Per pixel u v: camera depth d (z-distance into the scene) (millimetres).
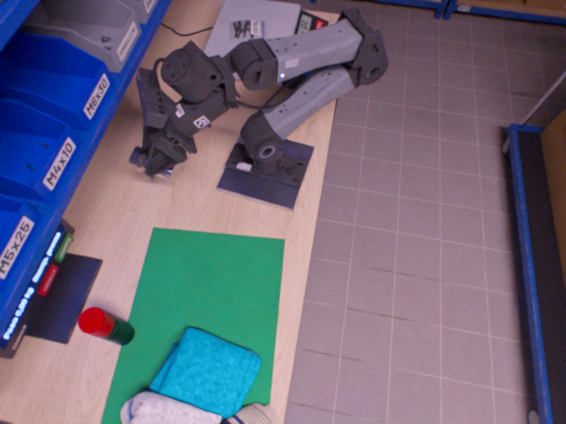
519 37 2498
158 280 800
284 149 940
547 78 2328
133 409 652
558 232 1641
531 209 1716
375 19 2572
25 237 538
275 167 878
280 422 683
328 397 1511
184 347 682
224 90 633
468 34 2508
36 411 689
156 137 632
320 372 1553
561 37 2501
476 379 1545
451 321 1651
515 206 1915
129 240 844
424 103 2228
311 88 753
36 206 577
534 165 1827
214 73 581
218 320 763
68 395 701
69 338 740
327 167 2016
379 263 1771
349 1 2659
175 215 873
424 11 2614
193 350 680
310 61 645
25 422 681
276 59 609
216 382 658
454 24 2554
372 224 1863
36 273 707
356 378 1543
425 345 1604
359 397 1511
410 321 1649
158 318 764
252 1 1118
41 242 554
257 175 895
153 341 743
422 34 2505
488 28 2537
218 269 812
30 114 583
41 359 729
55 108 601
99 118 657
